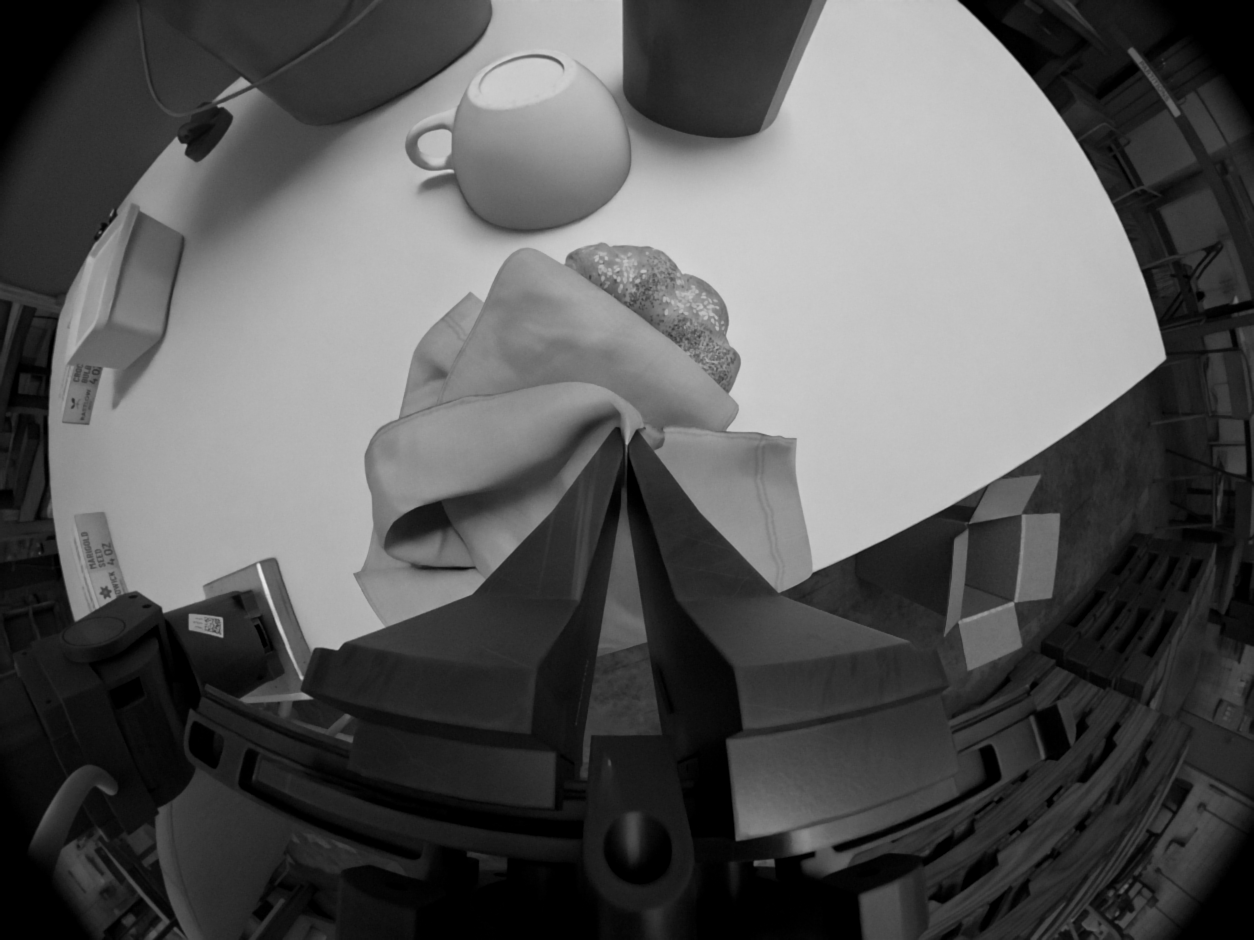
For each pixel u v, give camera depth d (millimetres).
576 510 70
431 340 157
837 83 166
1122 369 175
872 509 171
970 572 736
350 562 168
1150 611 649
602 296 128
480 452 100
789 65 115
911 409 171
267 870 350
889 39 165
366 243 164
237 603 140
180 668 91
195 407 163
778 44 99
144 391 161
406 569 150
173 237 142
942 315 170
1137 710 428
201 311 161
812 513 171
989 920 375
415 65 141
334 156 161
